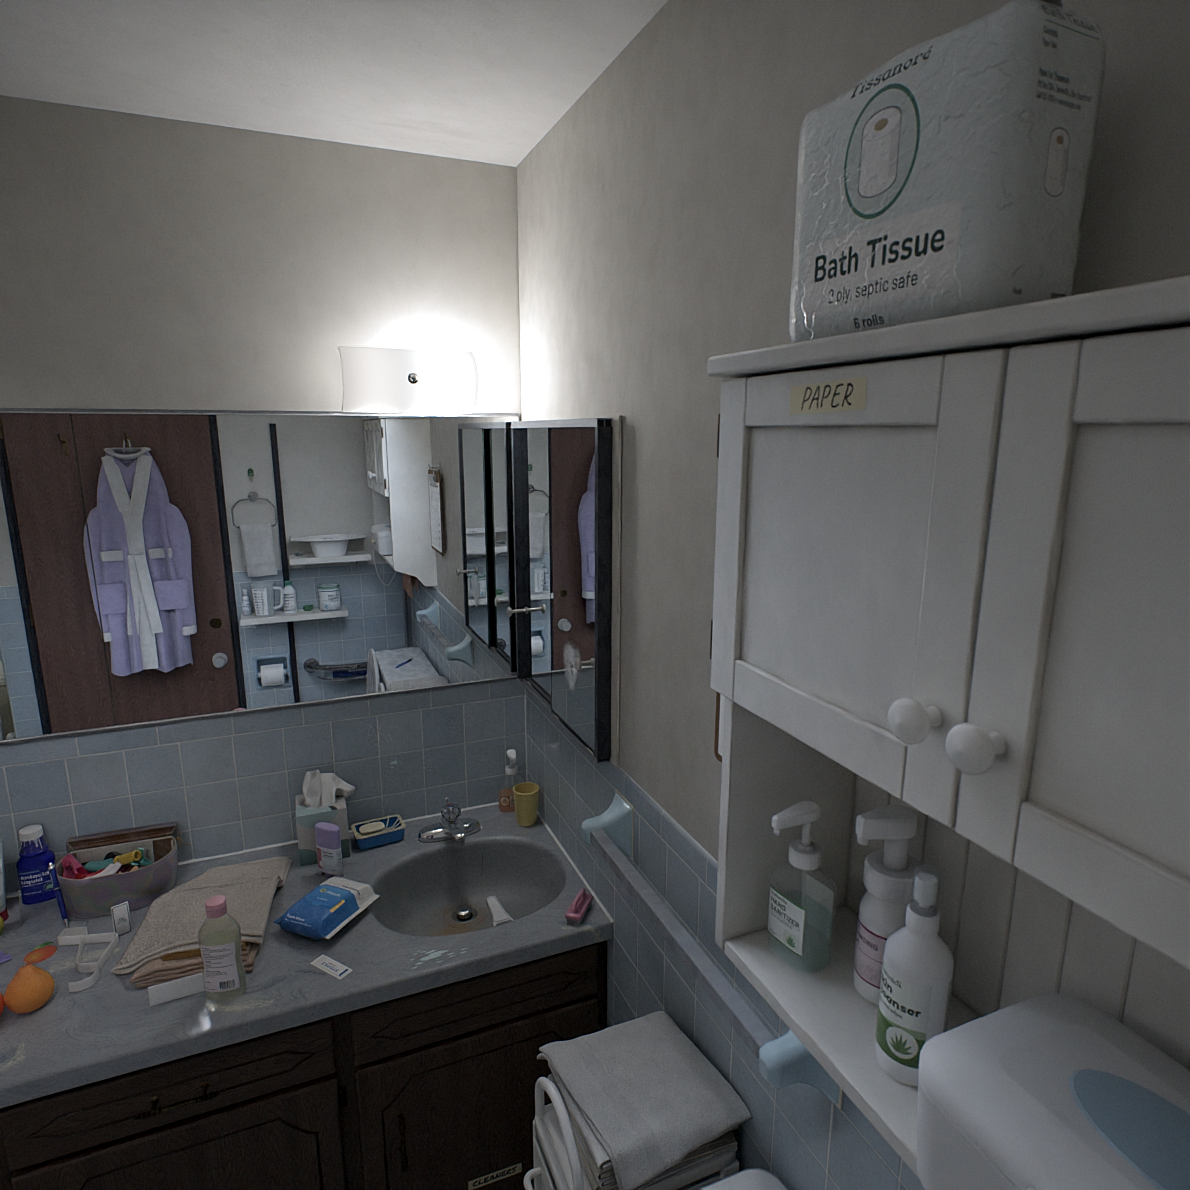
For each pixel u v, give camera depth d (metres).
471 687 1.964
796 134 0.849
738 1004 0.985
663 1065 1.175
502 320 1.813
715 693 1.114
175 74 1.303
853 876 0.854
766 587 0.660
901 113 0.536
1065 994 0.622
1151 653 0.368
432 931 1.741
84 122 1.437
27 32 1.166
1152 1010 0.557
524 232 1.738
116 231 1.490
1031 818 0.430
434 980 1.425
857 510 0.548
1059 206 0.501
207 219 1.544
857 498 0.547
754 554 0.673
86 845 1.660
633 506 1.321
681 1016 1.299
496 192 1.750
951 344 0.446
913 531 0.501
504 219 1.769
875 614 0.540
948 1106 0.500
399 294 1.713
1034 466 0.411
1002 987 0.679
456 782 2.001
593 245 1.387
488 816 1.988
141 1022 1.295
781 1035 1.017
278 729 1.796
